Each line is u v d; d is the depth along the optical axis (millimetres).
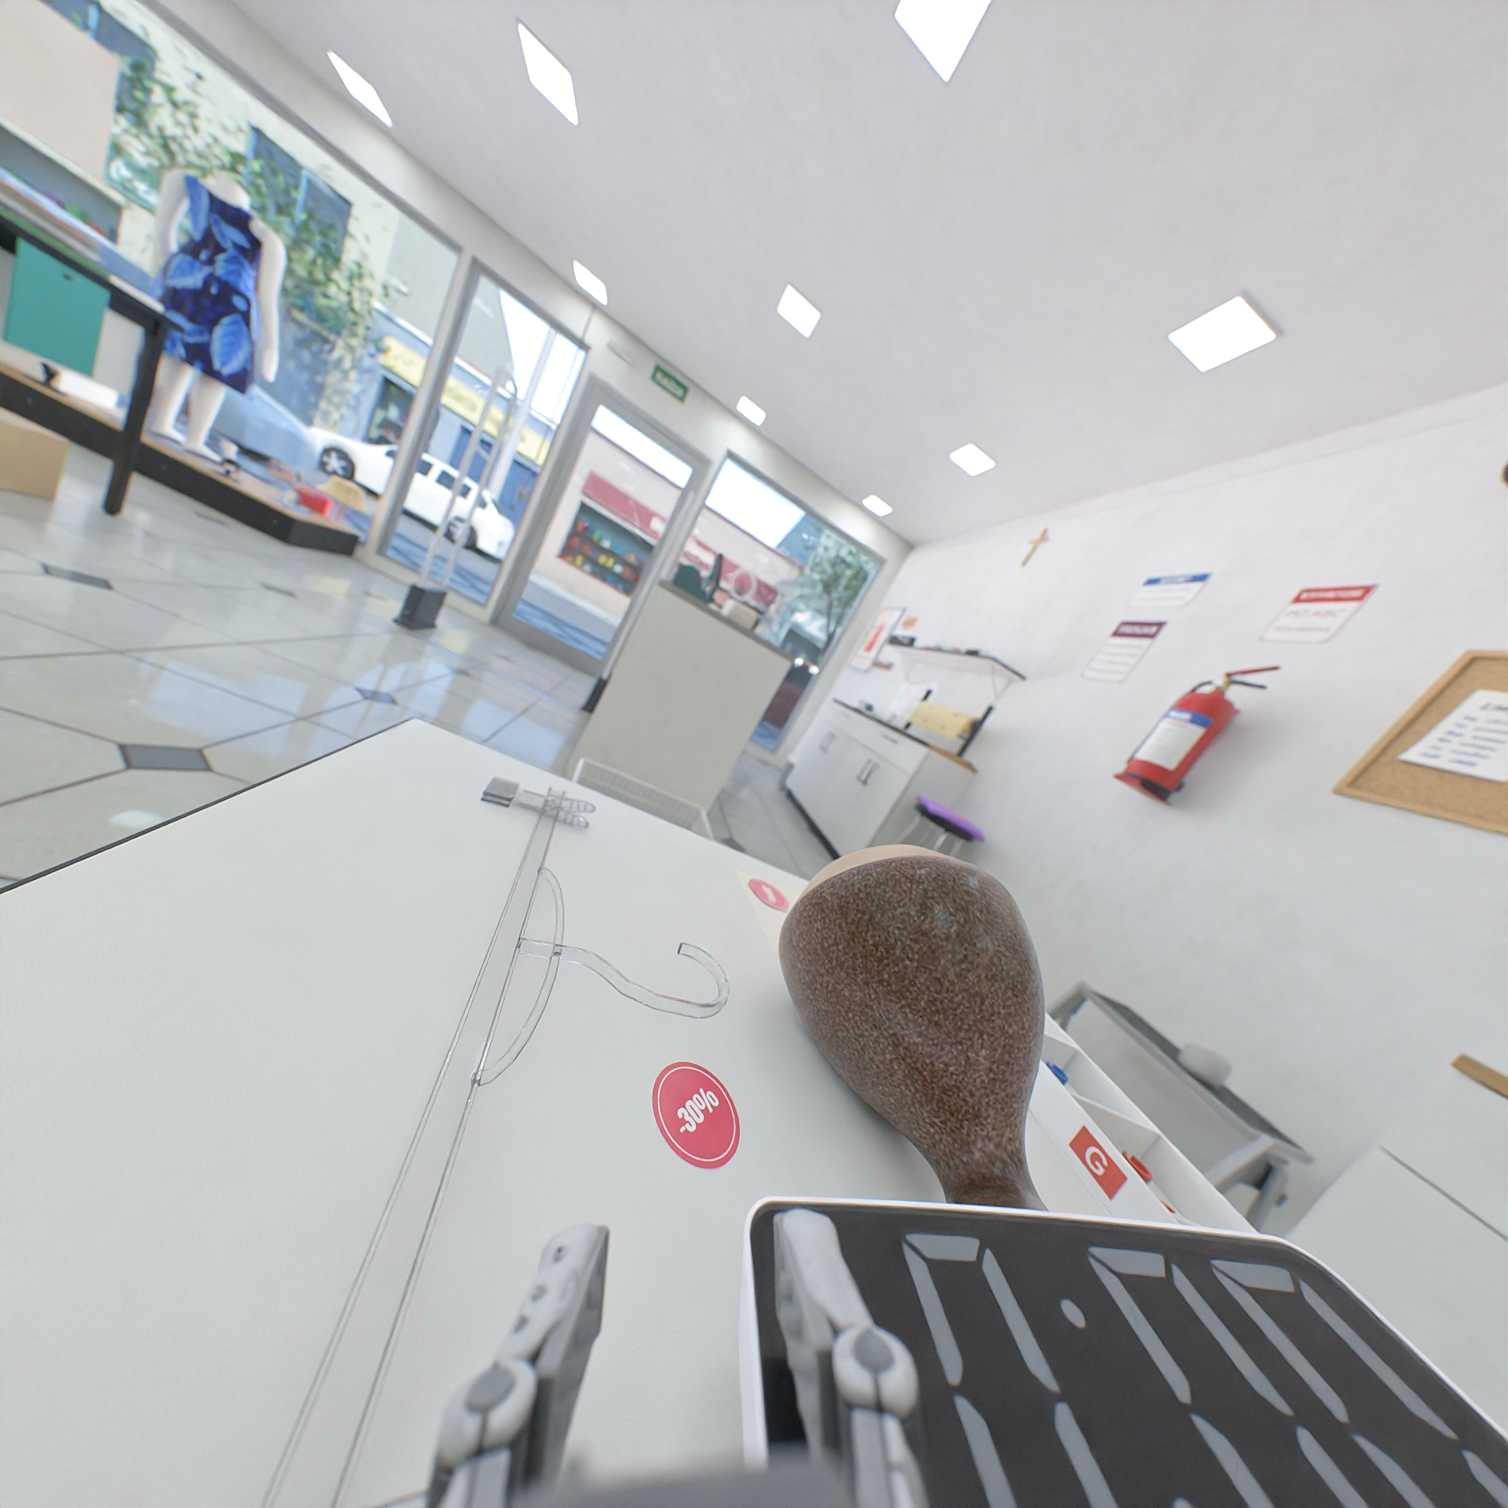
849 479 4039
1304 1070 1304
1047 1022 415
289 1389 106
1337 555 1725
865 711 3422
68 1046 134
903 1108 210
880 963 216
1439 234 1393
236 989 160
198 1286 111
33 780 940
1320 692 1590
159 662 1429
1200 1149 1394
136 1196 118
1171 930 1626
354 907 204
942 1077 202
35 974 144
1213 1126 1390
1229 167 1433
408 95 2902
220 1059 143
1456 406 1675
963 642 3253
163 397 3198
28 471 2018
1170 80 1351
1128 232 1646
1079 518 2838
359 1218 128
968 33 1446
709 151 2130
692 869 386
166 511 2670
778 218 2220
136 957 157
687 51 1861
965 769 2608
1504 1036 1127
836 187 1971
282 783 251
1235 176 1442
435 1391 113
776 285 2560
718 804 2791
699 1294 148
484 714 2243
